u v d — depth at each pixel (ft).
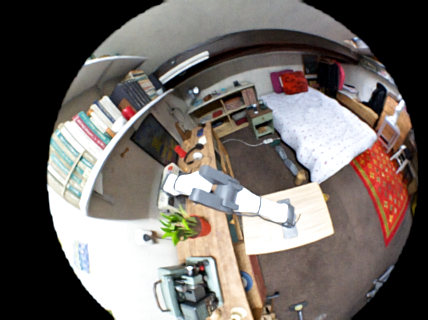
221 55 2.480
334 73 2.750
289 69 4.229
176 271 0.843
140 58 0.850
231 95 5.671
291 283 1.997
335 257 1.815
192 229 1.411
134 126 1.499
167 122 2.989
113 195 0.910
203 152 2.785
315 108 3.661
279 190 3.890
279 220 1.058
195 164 2.649
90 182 0.338
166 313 0.465
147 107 1.262
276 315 1.308
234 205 0.843
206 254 1.449
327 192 3.085
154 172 1.967
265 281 2.347
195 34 1.148
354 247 1.565
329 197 2.967
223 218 1.701
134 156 1.510
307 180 3.641
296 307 1.254
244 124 6.577
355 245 1.578
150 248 1.156
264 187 4.172
